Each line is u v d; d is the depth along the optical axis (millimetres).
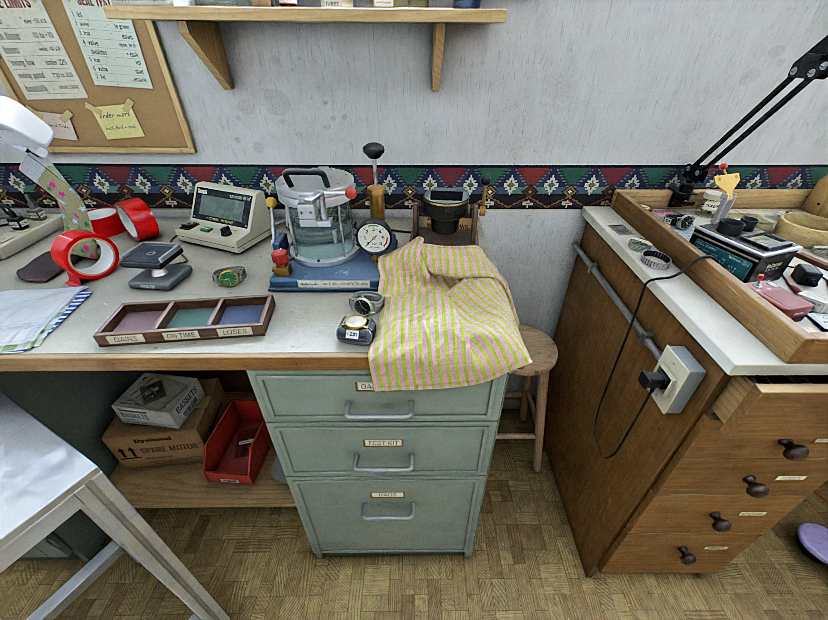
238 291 800
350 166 1040
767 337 611
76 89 919
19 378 957
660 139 1007
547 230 1157
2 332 672
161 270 812
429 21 710
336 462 835
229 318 713
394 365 646
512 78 921
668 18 857
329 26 859
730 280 682
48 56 880
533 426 1570
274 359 642
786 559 1183
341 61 898
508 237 1170
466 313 705
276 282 785
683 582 1131
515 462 1439
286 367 653
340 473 854
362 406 725
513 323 696
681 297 727
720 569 1059
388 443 794
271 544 1207
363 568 1154
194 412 1231
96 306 754
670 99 952
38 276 827
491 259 917
